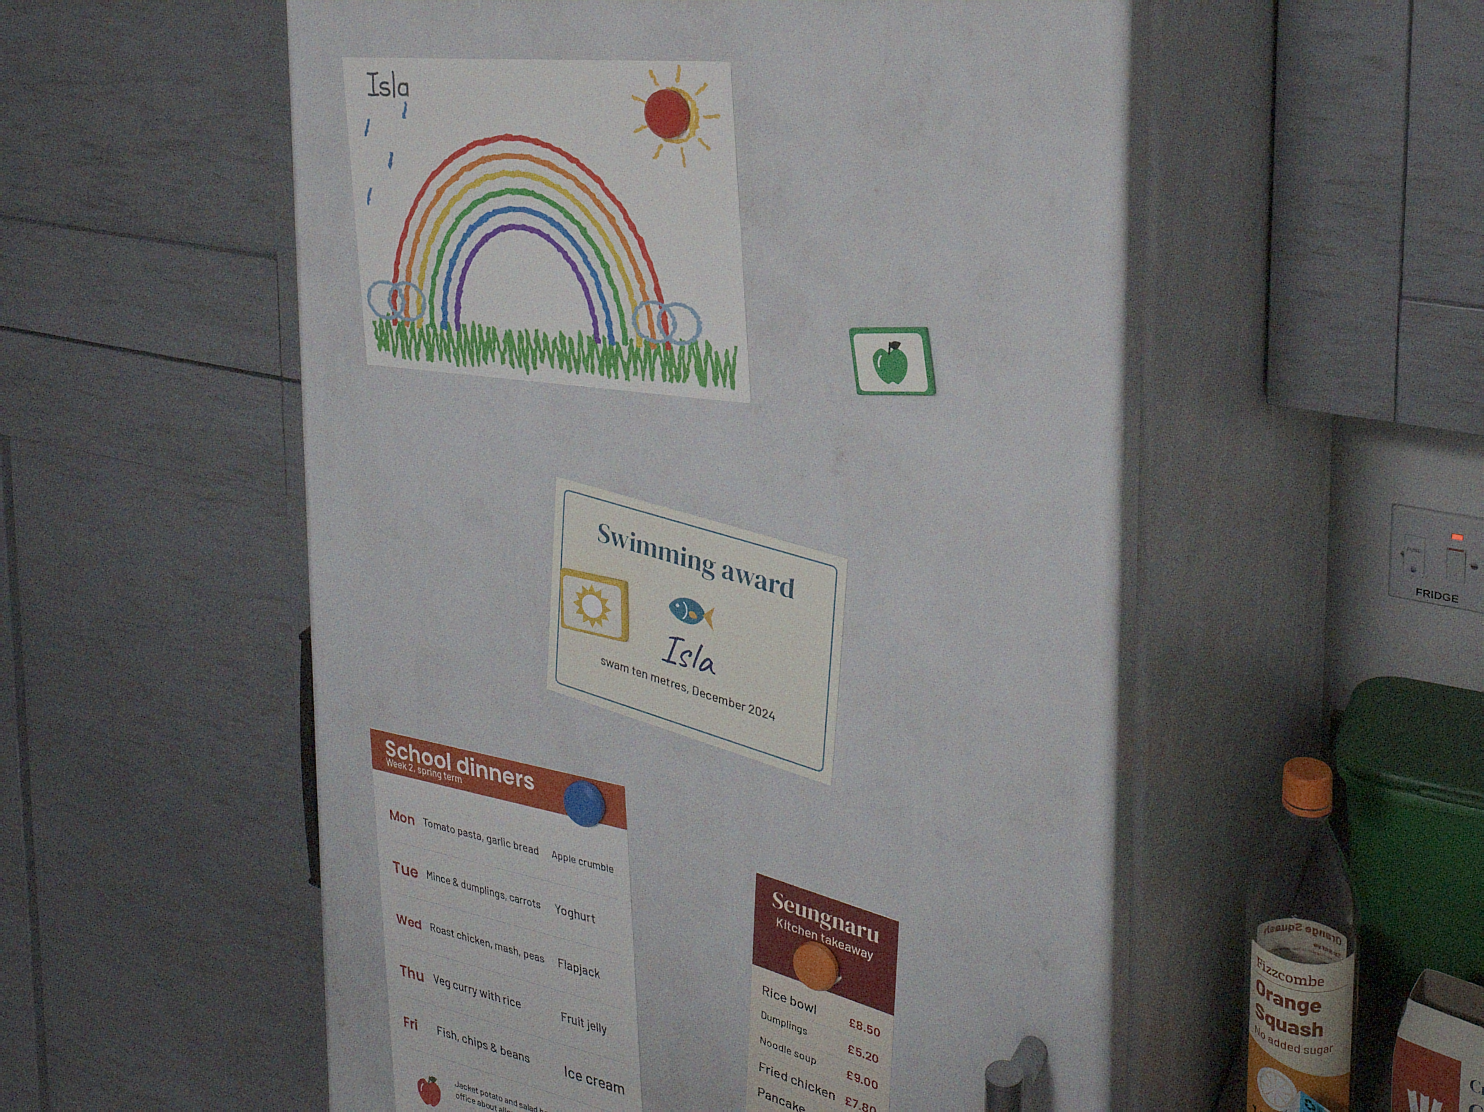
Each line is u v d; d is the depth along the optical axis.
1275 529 1.398
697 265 1.101
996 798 1.056
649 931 1.174
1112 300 0.993
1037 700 1.038
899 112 1.033
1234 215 1.219
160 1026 1.527
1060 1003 1.054
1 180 1.493
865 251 1.052
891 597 1.071
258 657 1.430
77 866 1.548
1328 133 1.281
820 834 1.110
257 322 1.377
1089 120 0.985
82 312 1.455
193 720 1.469
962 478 1.042
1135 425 1.027
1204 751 1.223
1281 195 1.300
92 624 1.507
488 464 1.187
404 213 1.192
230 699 1.449
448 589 1.213
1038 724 1.039
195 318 1.404
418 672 1.232
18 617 1.542
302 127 1.221
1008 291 1.017
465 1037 1.251
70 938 1.563
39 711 1.547
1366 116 1.268
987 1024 1.076
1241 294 1.250
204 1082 1.512
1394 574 1.615
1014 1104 1.009
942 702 1.064
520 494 1.178
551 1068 1.221
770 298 1.083
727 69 1.077
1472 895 1.381
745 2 1.067
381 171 1.196
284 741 1.429
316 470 1.251
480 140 1.159
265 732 1.436
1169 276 1.076
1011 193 1.010
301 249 1.234
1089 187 0.990
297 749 1.410
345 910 1.286
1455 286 1.266
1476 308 1.252
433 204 1.181
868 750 1.089
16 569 1.537
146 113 1.415
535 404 1.165
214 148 1.389
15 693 1.543
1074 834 1.038
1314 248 1.294
